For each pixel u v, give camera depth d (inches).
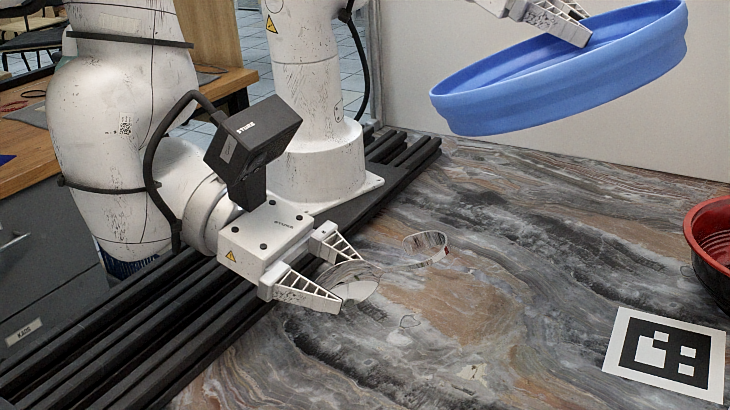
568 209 30.42
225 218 19.42
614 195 31.37
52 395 19.64
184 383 21.18
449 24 36.04
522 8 18.84
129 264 66.56
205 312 24.98
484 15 34.67
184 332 22.11
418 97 39.46
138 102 17.52
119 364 21.74
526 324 23.13
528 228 29.10
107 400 19.34
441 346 22.38
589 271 25.80
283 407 20.25
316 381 21.22
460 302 24.55
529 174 34.03
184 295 24.09
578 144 35.21
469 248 27.92
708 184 31.77
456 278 25.98
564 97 13.74
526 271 26.10
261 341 23.22
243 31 213.69
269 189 30.44
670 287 24.47
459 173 34.67
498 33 34.72
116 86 17.07
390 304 24.72
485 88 14.34
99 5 16.57
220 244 19.43
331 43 27.02
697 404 19.16
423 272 26.51
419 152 34.65
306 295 18.44
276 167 28.98
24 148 46.17
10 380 20.40
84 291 49.19
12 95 58.94
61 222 46.10
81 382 20.18
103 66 17.15
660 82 31.31
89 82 16.78
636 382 20.18
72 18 17.13
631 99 32.48
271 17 25.99
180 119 19.44
